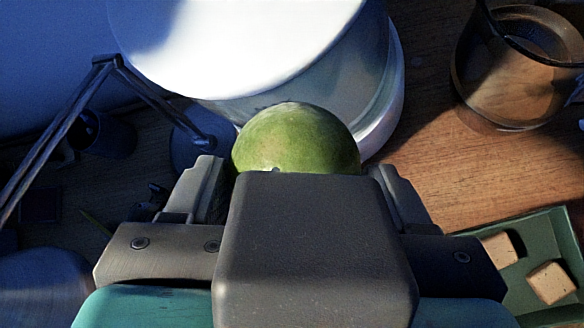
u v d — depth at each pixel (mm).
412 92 444
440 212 419
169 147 705
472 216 410
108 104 801
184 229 101
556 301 355
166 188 715
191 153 686
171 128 728
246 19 193
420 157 432
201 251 95
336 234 68
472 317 79
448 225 415
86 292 339
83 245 752
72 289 331
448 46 438
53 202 774
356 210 74
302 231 68
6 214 313
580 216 379
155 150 732
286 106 152
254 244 65
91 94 404
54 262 340
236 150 149
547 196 391
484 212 407
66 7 478
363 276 60
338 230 69
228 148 666
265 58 191
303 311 59
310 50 186
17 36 516
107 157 718
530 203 395
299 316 59
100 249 739
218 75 198
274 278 59
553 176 391
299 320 60
